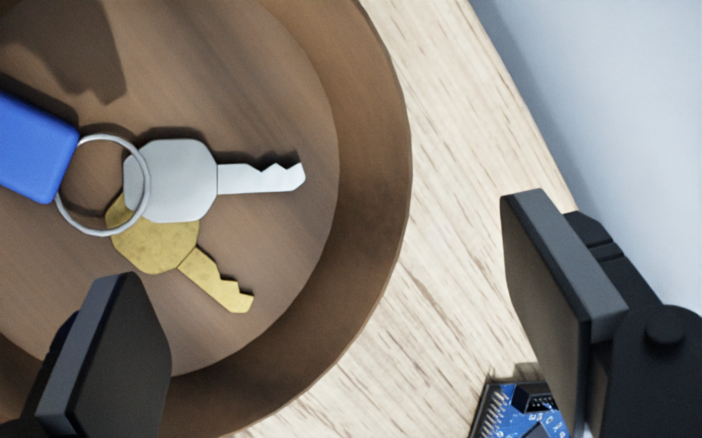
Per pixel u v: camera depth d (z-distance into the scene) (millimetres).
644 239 231
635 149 197
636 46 161
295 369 176
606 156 216
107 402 81
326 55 166
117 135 152
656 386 56
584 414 76
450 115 197
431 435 226
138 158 154
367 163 175
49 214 152
